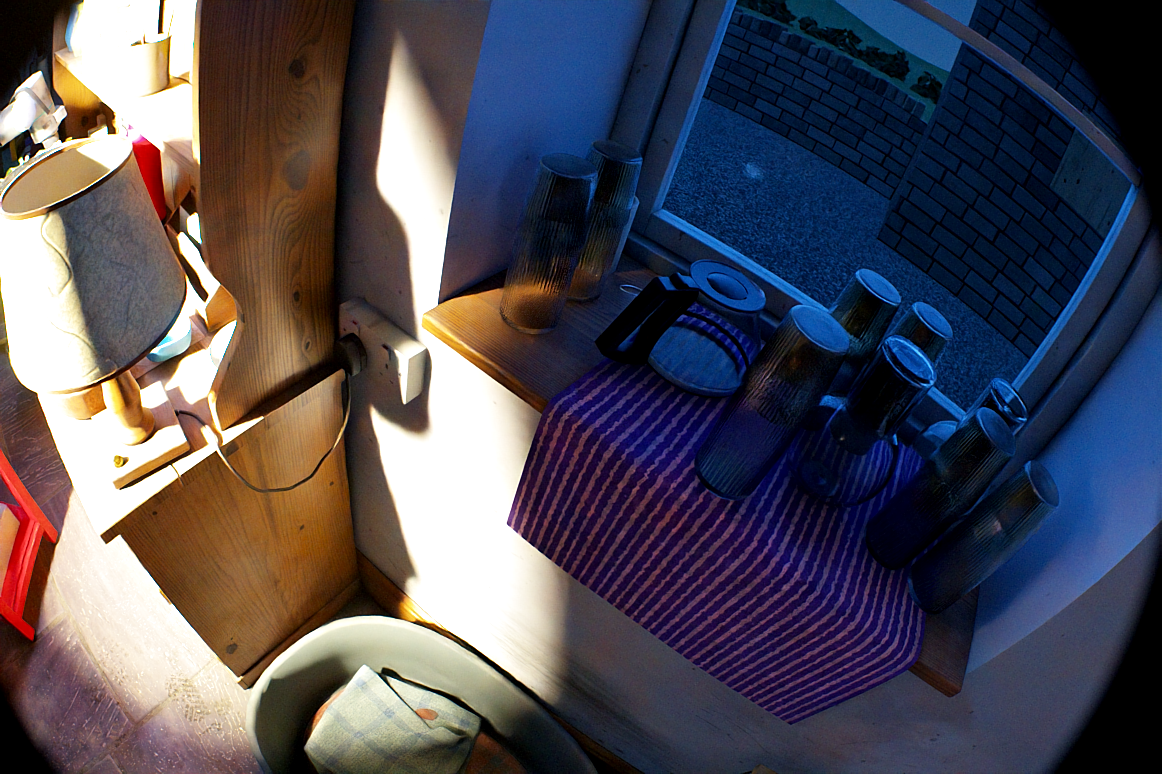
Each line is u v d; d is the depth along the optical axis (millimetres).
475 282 749
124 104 605
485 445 791
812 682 581
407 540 1137
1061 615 366
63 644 1021
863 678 529
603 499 635
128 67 746
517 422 724
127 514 602
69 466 607
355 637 1200
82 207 366
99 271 410
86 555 1239
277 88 497
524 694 1153
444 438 846
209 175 495
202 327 860
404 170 621
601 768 1203
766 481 613
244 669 1134
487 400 738
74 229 367
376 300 780
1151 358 360
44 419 1472
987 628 495
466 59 493
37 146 1898
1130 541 296
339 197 718
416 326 752
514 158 646
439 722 1205
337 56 532
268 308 693
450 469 881
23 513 1095
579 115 696
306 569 1157
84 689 968
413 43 516
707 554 584
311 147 594
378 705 1189
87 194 366
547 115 641
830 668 552
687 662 777
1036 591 434
